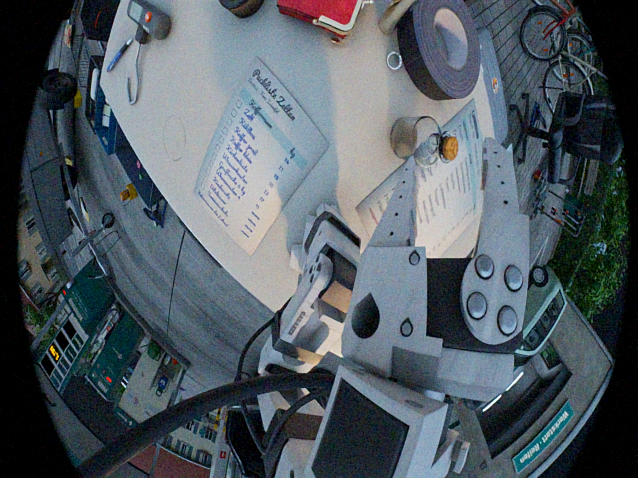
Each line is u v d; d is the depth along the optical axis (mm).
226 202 216
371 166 209
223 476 1425
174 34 95
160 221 893
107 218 717
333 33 128
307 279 120
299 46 141
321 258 112
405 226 65
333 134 191
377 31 132
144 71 100
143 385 1254
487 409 4077
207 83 144
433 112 173
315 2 101
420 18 92
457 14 77
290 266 255
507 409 2952
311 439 58
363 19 126
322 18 110
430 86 137
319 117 181
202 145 179
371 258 62
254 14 115
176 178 192
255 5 103
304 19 118
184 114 154
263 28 125
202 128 169
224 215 224
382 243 69
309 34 135
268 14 118
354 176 215
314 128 184
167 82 125
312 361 138
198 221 229
